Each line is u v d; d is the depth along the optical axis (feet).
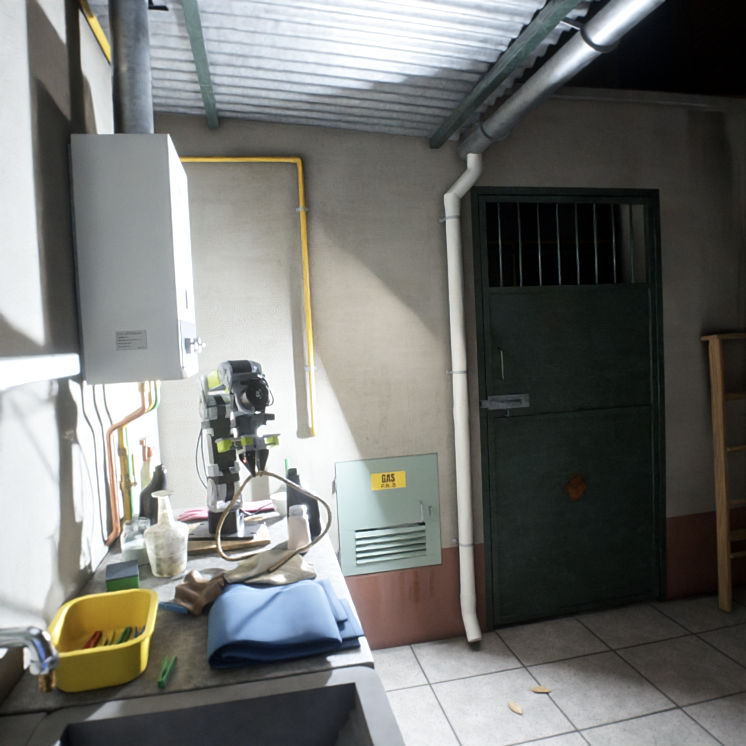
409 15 4.981
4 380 1.384
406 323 8.022
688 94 8.667
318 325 7.783
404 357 8.038
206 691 2.728
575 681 7.125
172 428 7.467
